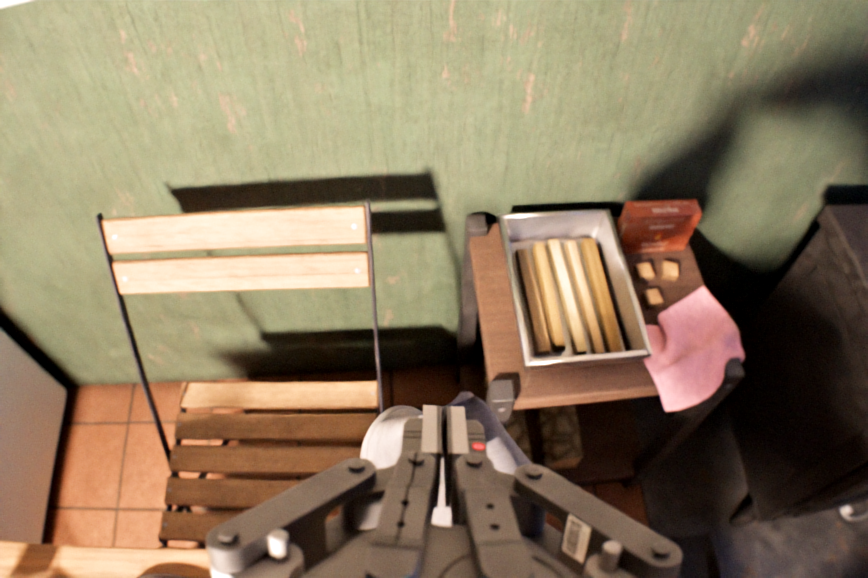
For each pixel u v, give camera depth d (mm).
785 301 1092
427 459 189
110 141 891
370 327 1429
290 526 155
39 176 931
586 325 978
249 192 1024
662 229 1010
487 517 153
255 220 829
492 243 1081
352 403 1081
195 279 872
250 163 967
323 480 175
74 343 1400
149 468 1466
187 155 937
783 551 1308
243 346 1464
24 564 636
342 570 139
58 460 1471
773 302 1136
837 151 1008
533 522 180
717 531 1349
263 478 1456
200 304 1298
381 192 1052
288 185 1018
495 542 140
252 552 146
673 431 1125
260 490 994
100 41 738
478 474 181
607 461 1365
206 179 987
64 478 1444
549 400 921
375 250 1187
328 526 184
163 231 834
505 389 906
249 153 949
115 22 718
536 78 865
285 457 1026
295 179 1008
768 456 1161
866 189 1103
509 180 1048
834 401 939
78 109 829
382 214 1101
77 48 741
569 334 973
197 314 1331
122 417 1543
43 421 1388
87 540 1357
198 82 821
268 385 1101
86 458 1477
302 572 152
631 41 811
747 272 1345
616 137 972
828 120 941
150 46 759
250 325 1385
